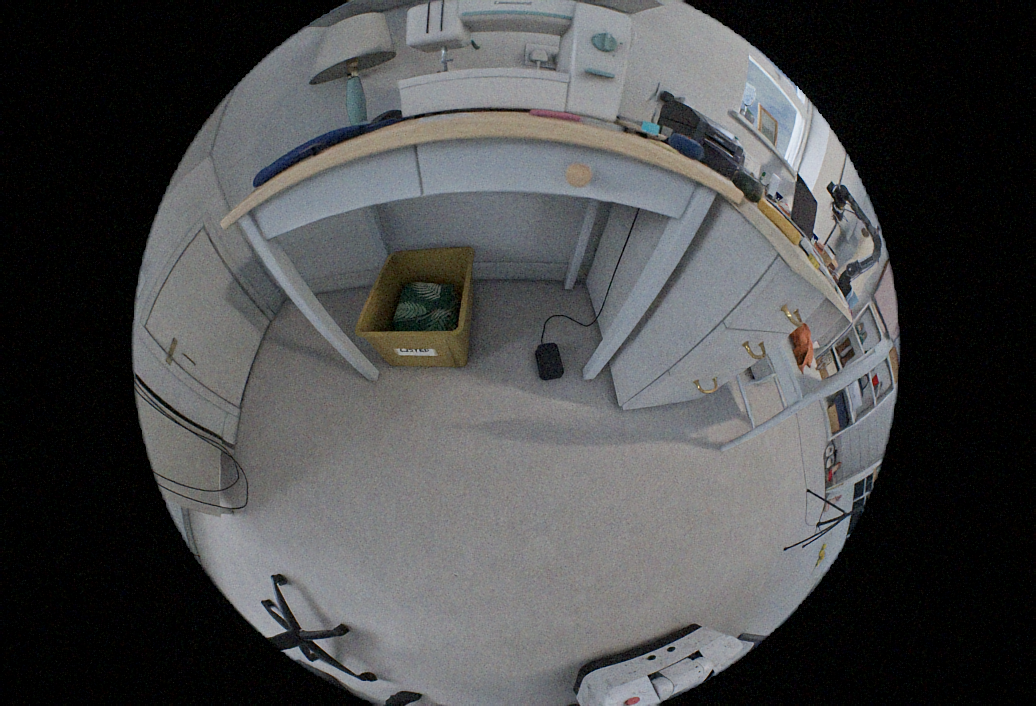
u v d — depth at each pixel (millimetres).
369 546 478
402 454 665
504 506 607
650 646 213
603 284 890
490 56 297
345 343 590
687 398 730
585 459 693
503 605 420
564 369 862
